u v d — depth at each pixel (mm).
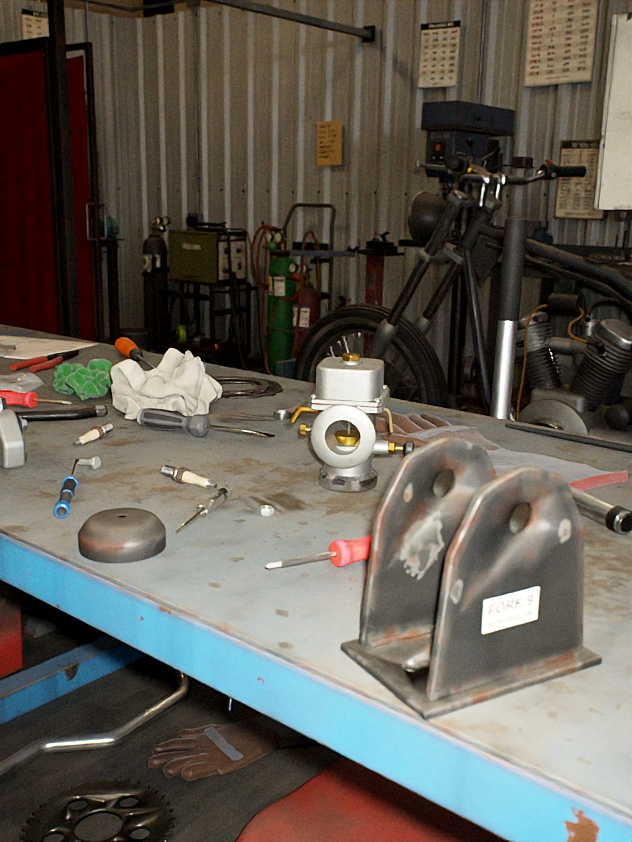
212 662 675
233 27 6141
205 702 1509
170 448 1122
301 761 1358
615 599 721
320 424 934
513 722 549
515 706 566
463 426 1198
